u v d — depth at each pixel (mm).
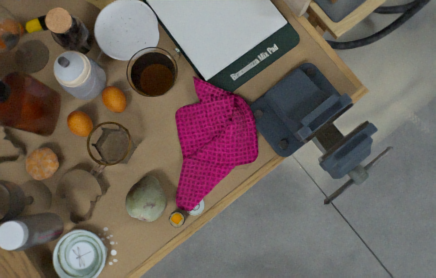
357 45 1783
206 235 1689
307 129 726
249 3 887
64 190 840
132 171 844
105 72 881
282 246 1676
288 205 1703
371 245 1671
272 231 1687
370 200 1701
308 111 757
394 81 1785
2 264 762
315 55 879
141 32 883
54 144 856
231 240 1684
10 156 854
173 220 795
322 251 1670
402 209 1693
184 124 855
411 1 1846
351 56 1807
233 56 867
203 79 870
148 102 868
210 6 887
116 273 810
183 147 846
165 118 861
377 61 1801
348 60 1804
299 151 1740
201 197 815
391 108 1765
